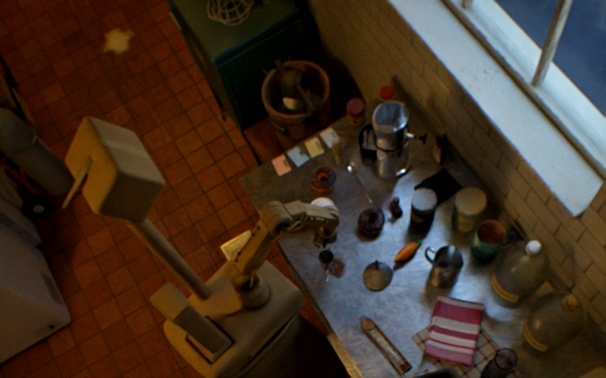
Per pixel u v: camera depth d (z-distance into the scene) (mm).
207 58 2350
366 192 1898
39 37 3551
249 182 1981
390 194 1894
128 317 2915
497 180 1705
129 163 1062
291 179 1962
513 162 1564
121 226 3076
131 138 1133
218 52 2234
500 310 1732
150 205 1142
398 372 1721
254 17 2260
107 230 3080
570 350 1670
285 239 1900
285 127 2274
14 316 2622
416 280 1796
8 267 2519
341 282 1829
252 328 1673
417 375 1710
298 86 2173
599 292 1527
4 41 3581
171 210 3061
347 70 2385
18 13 3635
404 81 1926
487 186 1788
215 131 3169
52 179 3034
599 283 1500
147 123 3249
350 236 1870
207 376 1683
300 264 1866
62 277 3036
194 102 3245
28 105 3406
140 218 1158
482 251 1719
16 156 2808
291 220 1399
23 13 3631
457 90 1630
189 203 3059
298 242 1890
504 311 1730
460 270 1656
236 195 3035
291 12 2242
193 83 3286
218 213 3017
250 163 3079
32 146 2819
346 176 1936
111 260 3025
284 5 2257
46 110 3376
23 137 2751
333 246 1777
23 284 2570
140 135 3230
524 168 1529
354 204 1902
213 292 1720
